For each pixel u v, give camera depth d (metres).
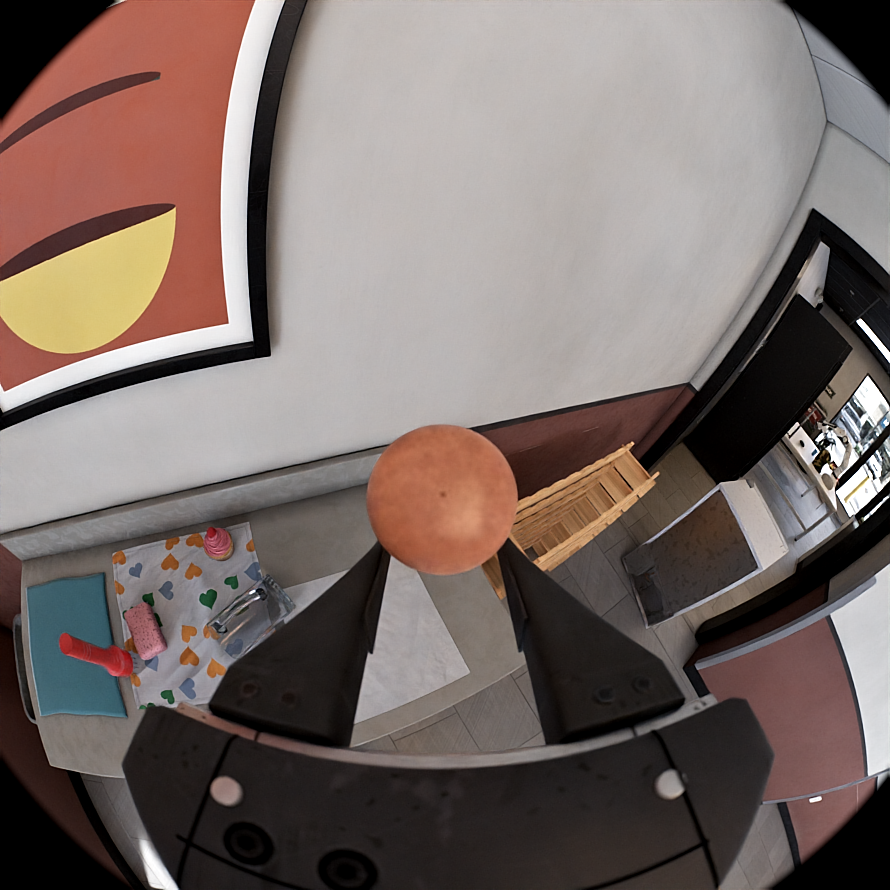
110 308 0.228
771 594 1.165
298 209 0.293
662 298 0.768
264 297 0.334
